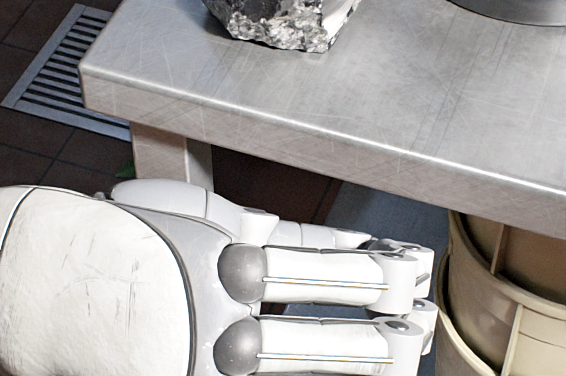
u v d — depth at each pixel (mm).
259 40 739
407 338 390
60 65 1985
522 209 690
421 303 427
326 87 725
